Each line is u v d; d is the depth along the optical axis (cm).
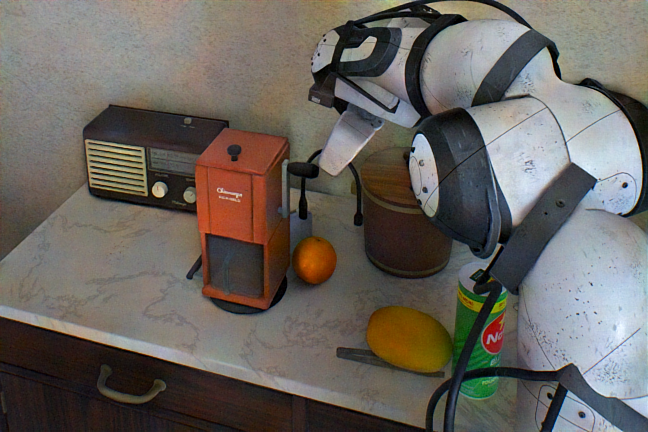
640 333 50.5
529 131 58.3
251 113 152.2
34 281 125.3
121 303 120.3
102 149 143.0
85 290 123.2
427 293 122.5
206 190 113.2
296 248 123.9
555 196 55.6
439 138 58.6
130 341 113.1
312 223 140.6
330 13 139.7
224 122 146.7
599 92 63.7
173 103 157.5
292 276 126.4
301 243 123.9
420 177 59.5
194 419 116.2
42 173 175.6
